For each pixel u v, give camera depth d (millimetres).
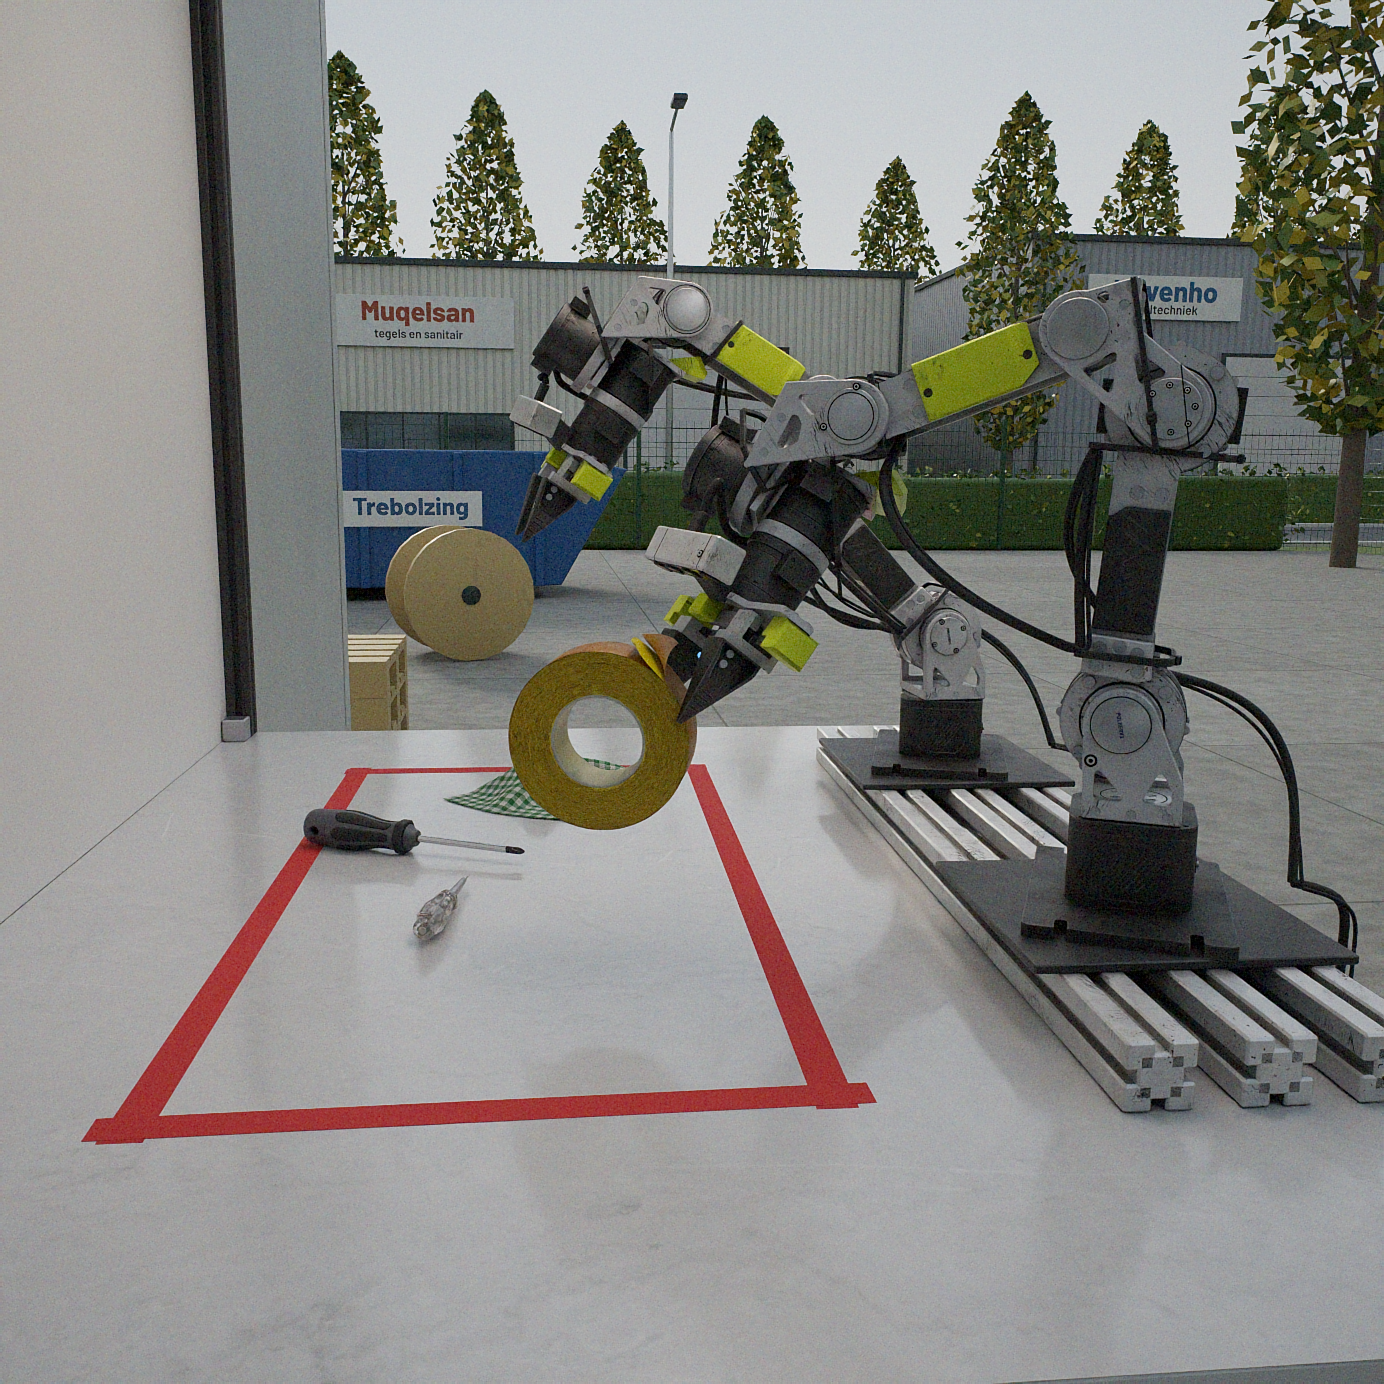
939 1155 640
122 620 1215
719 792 1347
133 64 1258
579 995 829
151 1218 581
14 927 940
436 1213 587
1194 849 826
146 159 1296
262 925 948
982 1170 627
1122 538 810
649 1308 522
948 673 1253
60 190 1071
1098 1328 513
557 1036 769
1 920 948
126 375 1231
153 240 1317
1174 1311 523
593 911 985
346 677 3249
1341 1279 545
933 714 1262
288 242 2539
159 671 1325
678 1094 699
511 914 977
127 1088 701
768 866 1100
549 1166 627
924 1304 526
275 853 1123
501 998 823
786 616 823
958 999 828
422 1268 547
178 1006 807
